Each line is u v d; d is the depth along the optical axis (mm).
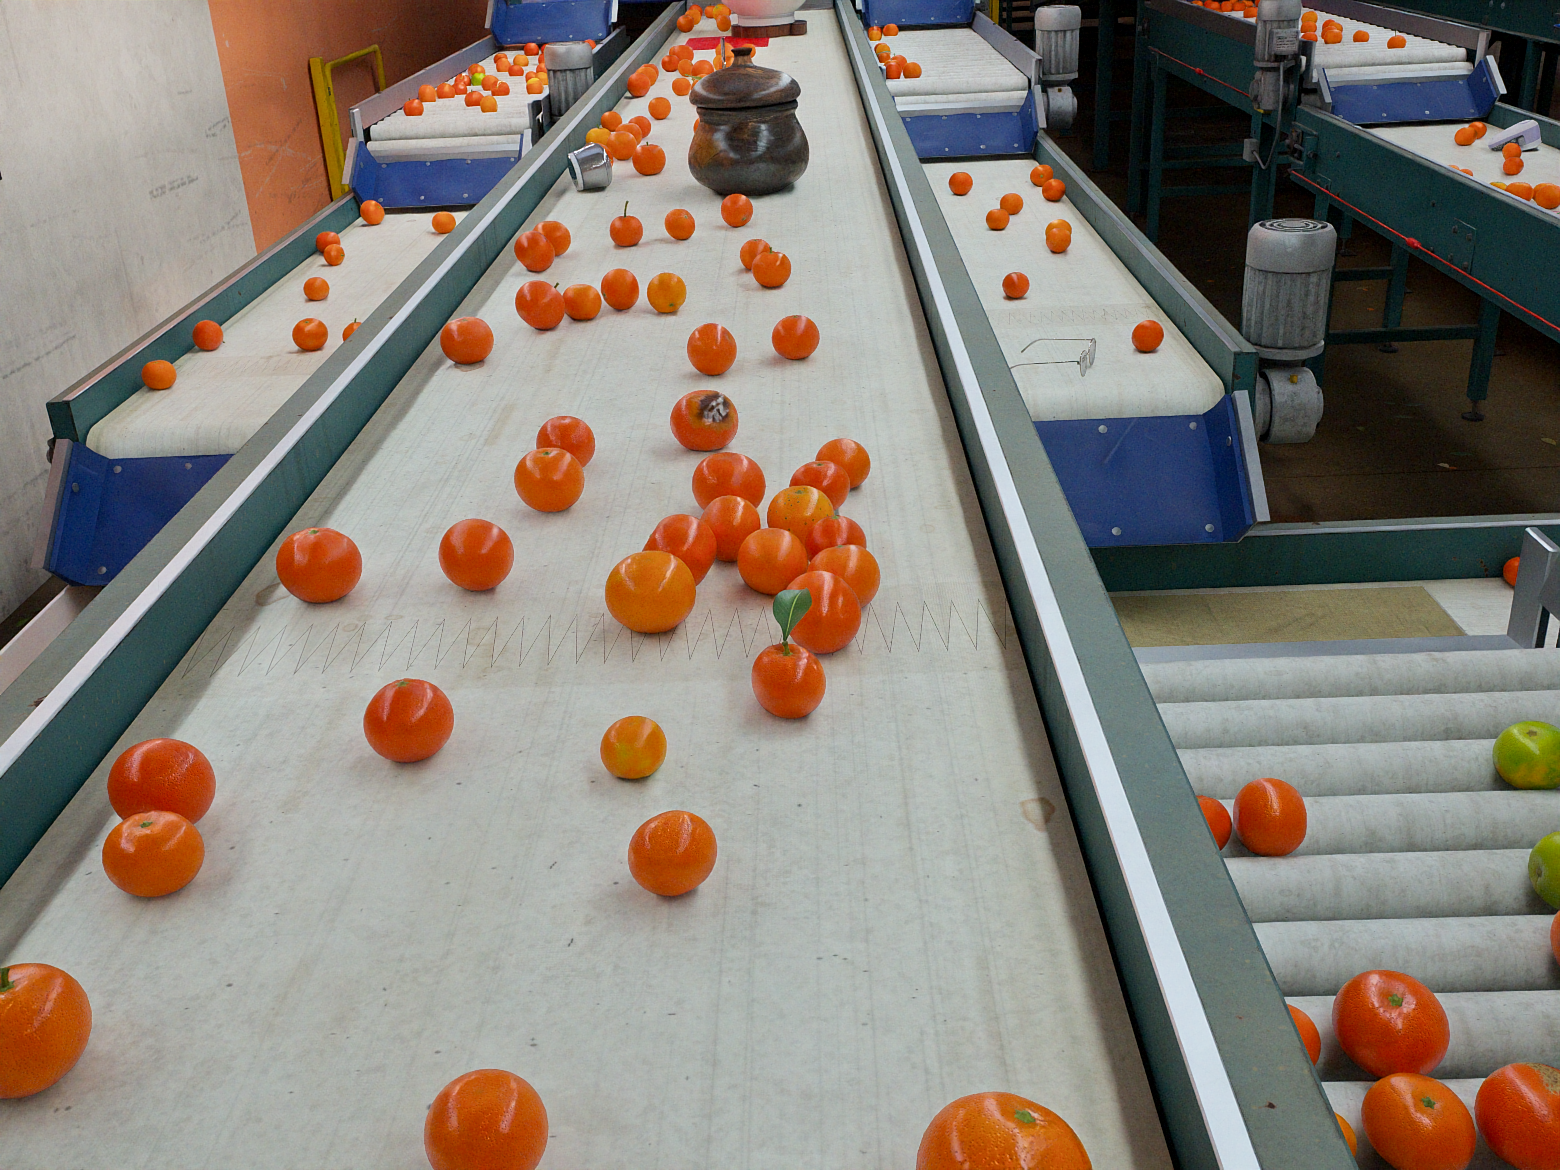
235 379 2760
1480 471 4609
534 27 6088
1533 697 1289
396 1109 680
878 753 934
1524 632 1483
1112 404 2465
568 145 2996
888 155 2574
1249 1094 593
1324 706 1292
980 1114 583
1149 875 719
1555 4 5088
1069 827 853
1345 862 1092
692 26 5439
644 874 792
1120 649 932
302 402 1472
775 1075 687
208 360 2884
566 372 1701
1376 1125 839
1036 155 4411
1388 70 4946
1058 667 909
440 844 867
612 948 775
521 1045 713
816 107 3541
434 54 9223
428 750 937
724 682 1026
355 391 1547
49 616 2362
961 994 731
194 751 885
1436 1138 822
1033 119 4364
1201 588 2511
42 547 2378
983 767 914
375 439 1522
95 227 4762
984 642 1061
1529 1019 943
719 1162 642
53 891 844
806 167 2606
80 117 4693
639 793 906
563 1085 688
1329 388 5384
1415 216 4025
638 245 2281
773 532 1138
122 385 2670
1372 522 2500
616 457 1440
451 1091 630
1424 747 1226
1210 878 719
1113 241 3340
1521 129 4335
